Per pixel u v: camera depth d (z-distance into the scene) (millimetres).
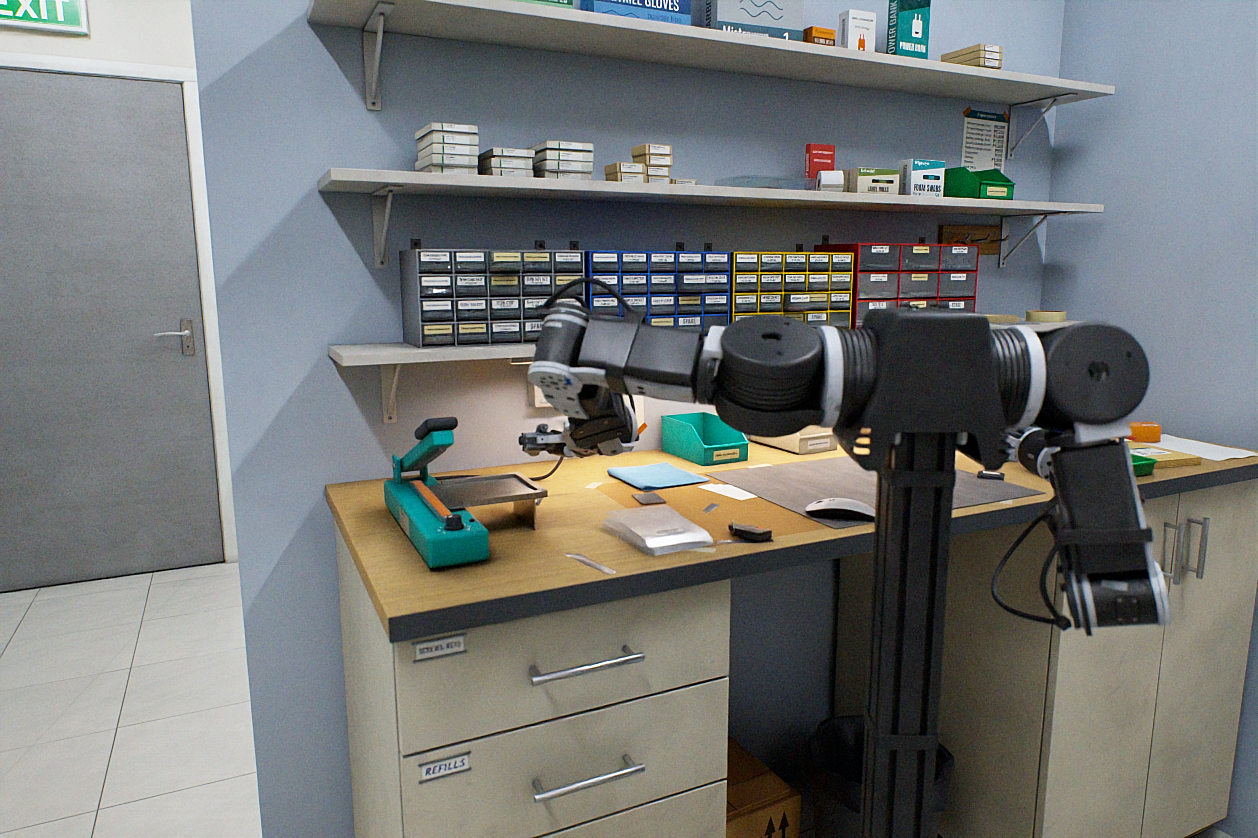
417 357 1336
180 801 2029
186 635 2952
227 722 2383
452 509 1165
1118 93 2000
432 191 1423
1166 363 1946
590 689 1082
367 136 1439
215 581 3464
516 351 1406
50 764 2183
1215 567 1679
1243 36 1750
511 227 1574
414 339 1424
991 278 2142
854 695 2020
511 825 1061
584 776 1098
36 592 3351
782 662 2031
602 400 948
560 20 1361
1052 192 2178
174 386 3492
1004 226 2126
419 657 973
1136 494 799
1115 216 2030
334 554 1522
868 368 795
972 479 1509
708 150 1731
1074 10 2085
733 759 1833
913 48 1778
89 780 2114
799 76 1760
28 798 2042
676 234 1728
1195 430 1899
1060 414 800
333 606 1536
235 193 1364
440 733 999
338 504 1363
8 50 3086
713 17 1566
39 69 3133
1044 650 1524
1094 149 2065
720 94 1723
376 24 1366
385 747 1097
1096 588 805
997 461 797
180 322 3462
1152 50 1921
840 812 1601
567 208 1616
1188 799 1770
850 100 1867
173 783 2101
